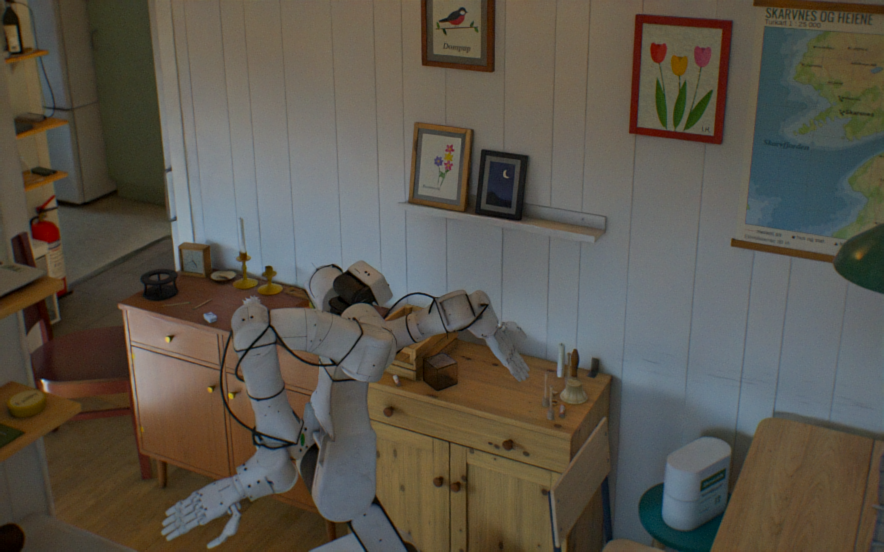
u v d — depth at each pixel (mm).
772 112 2668
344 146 3356
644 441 3158
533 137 3023
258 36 3385
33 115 4890
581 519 3047
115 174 6717
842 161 2622
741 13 2637
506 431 2919
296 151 3456
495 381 3092
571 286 3114
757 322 2869
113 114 6560
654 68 2771
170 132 3688
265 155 3524
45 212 5084
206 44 3499
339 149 3369
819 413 2864
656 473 3172
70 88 6420
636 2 2757
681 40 2714
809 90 2608
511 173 3059
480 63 3013
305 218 3525
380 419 3131
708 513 2853
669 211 2893
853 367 2779
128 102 6466
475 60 3018
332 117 3343
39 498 2370
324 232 3504
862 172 2607
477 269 3256
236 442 3452
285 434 2197
